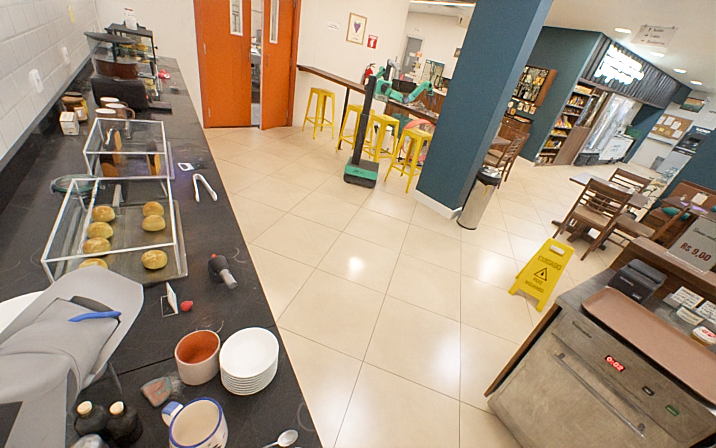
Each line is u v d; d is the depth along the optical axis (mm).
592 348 1142
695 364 1027
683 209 3331
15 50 1161
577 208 3595
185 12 3502
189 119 1893
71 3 2082
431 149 3523
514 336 2179
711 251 1261
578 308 1155
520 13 2583
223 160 3551
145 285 767
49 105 1382
